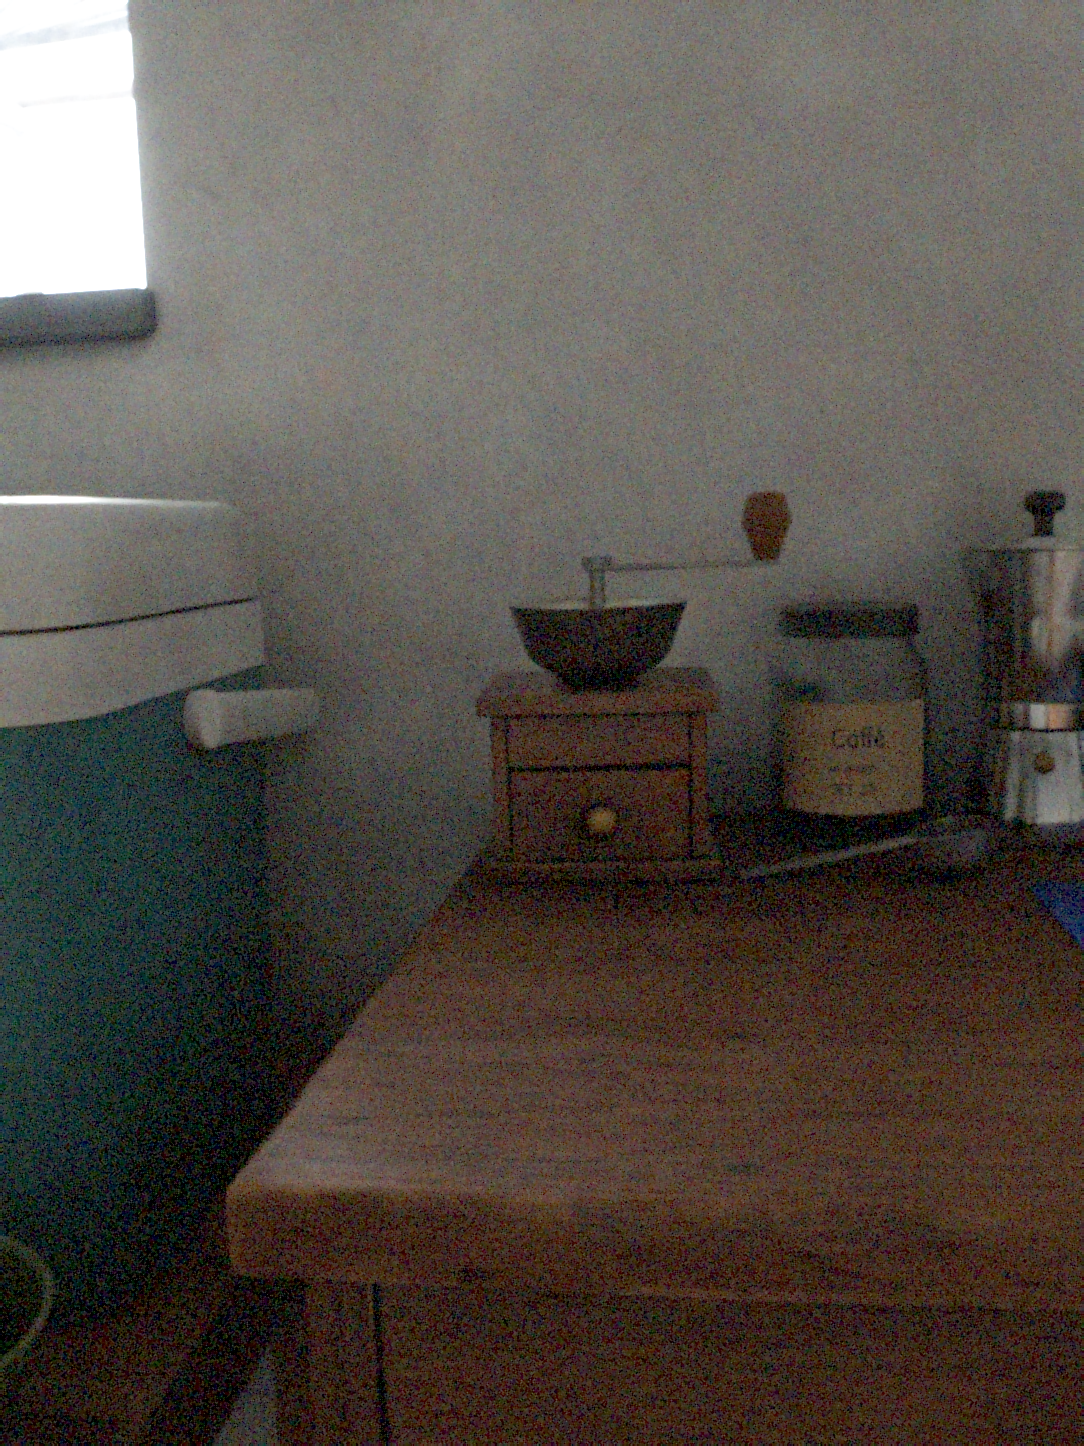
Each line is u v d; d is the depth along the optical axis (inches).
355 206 31.37
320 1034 34.58
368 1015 19.42
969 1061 17.07
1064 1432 14.31
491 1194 14.12
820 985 20.06
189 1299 22.93
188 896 25.01
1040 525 27.84
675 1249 13.78
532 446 31.65
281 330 32.06
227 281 32.06
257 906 28.72
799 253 30.22
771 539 26.92
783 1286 13.68
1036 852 27.41
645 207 30.50
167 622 23.89
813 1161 14.55
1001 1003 19.05
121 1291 22.58
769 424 30.87
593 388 31.26
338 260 31.62
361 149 31.16
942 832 26.43
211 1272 23.77
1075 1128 15.09
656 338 30.91
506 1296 14.93
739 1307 14.58
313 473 32.46
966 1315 14.25
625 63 30.08
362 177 31.25
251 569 28.29
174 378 32.60
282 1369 32.74
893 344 30.25
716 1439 14.85
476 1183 14.32
